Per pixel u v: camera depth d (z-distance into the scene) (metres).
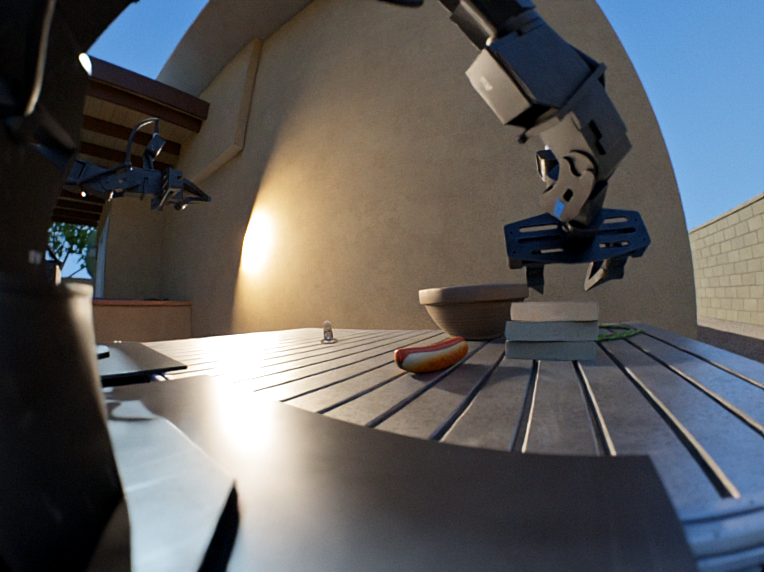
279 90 1.759
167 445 0.099
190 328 2.264
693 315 0.583
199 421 0.149
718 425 0.099
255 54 1.988
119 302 1.713
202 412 0.165
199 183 2.378
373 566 0.055
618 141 0.146
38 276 0.069
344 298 1.294
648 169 0.672
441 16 1.095
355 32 1.401
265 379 0.359
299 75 1.647
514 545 0.057
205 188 2.286
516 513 0.071
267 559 0.055
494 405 0.234
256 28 1.878
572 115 0.138
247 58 1.967
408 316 1.116
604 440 0.146
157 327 1.995
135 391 0.187
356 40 1.388
